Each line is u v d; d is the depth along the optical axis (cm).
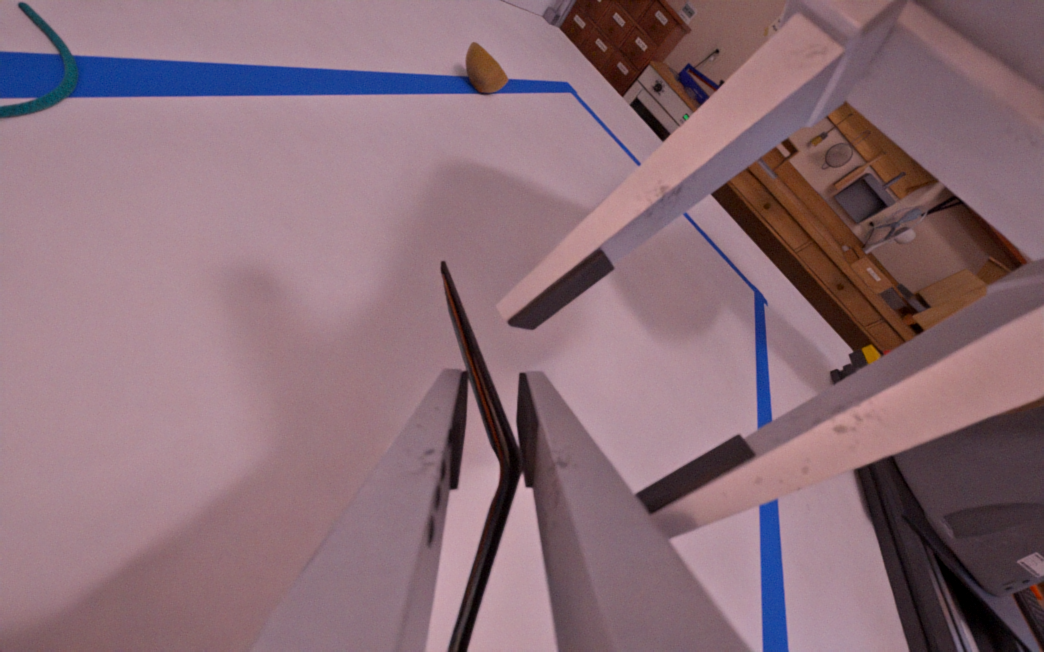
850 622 35.4
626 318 40.5
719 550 29.9
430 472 5.8
